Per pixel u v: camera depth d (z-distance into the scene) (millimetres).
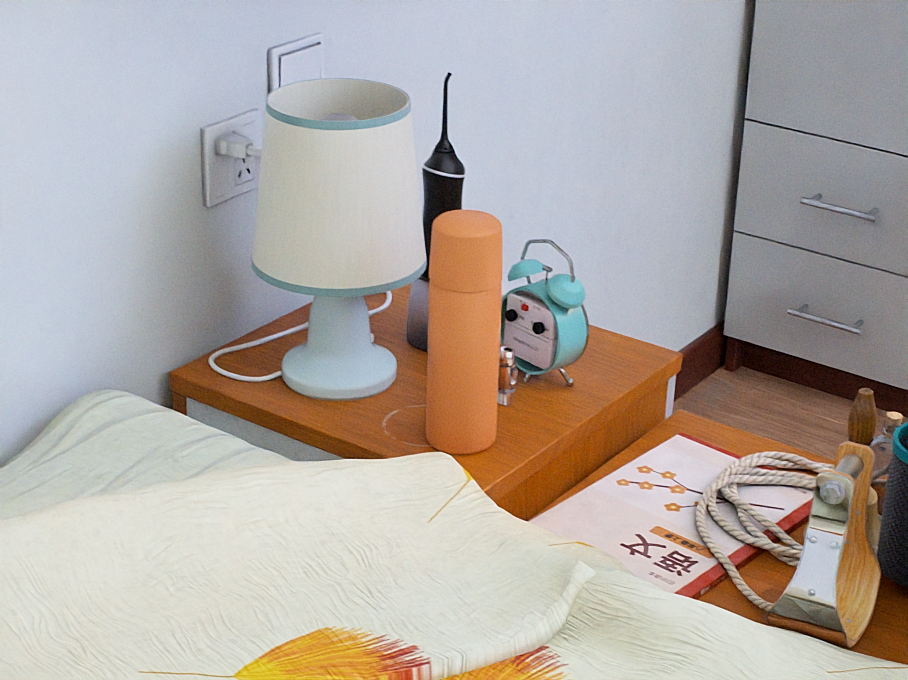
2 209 1631
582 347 1830
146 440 1664
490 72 2235
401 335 1955
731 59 2786
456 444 1707
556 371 1884
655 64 2585
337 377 1809
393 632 1339
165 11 1734
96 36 1669
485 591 1389
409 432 1754
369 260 1724
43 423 1752
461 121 2212
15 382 1705
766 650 1327
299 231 1715
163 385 1885
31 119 1630
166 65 1756
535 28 2293
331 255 1715
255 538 1443
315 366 1820
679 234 2802
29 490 1583
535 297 1833
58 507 1413
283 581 1396
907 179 2700
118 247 1771
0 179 1619
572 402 1821
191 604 1362
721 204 2900
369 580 1400
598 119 2492
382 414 1787
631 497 1732
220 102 1837
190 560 1405
